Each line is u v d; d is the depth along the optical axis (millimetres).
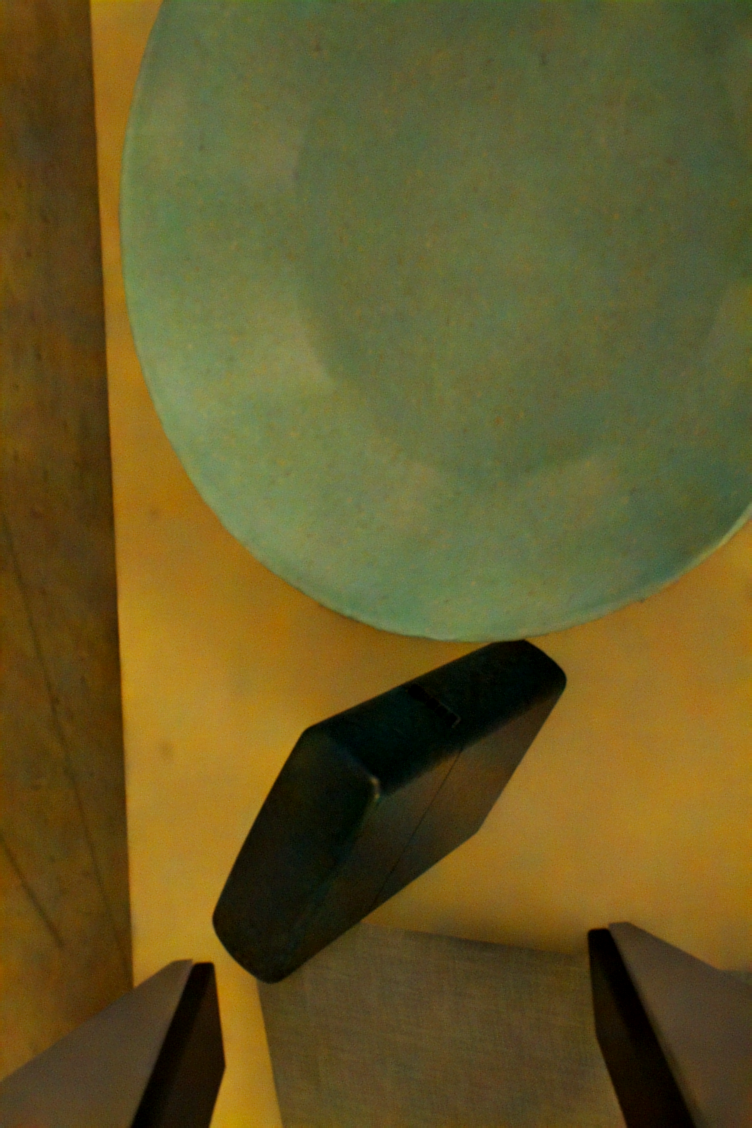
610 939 94
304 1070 201
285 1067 204
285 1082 205
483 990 173
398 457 173
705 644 154
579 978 163
